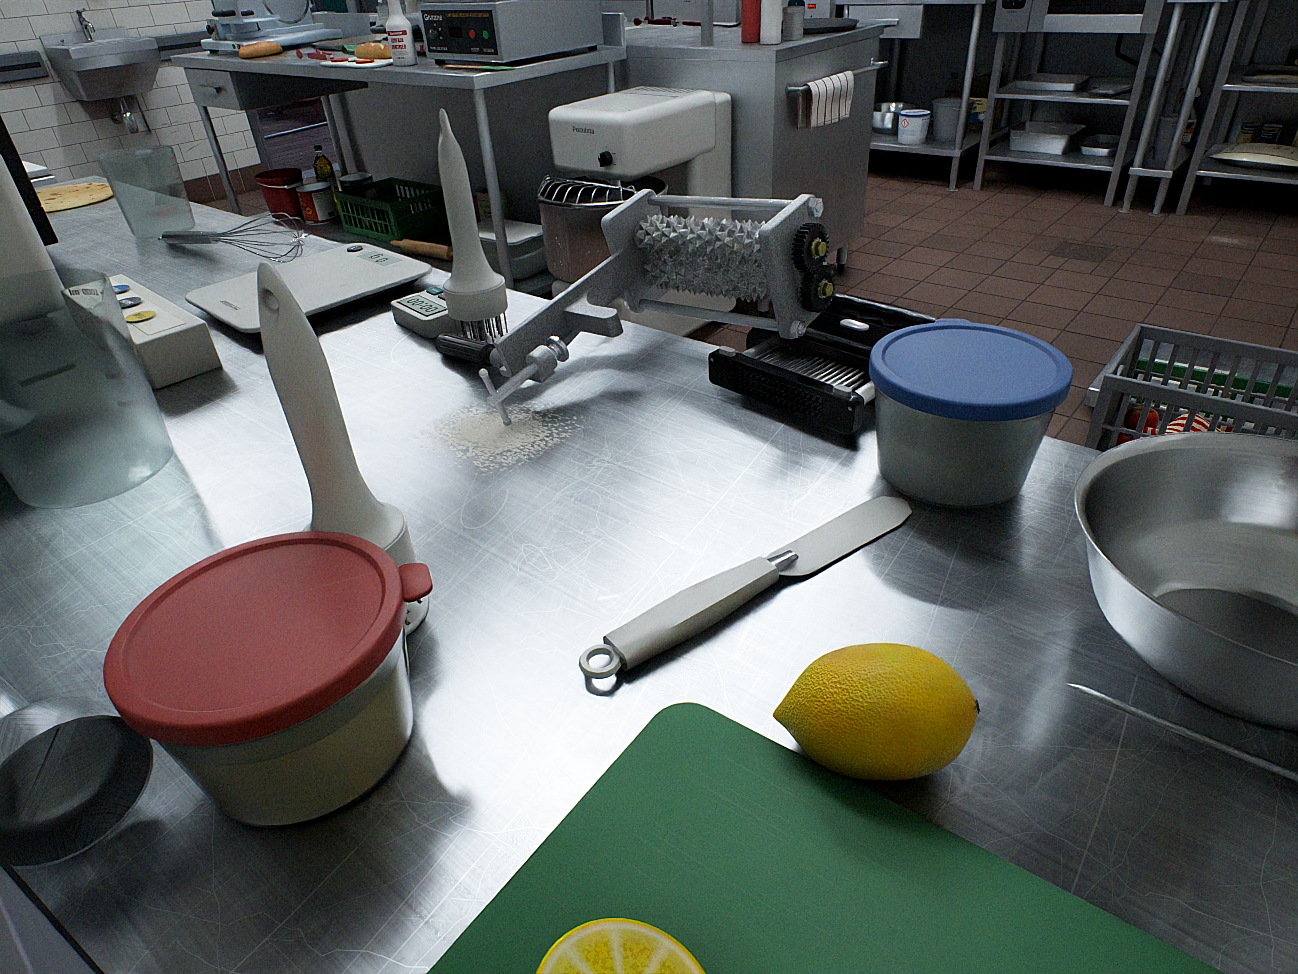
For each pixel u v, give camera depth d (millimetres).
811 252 606
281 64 2978
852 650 349
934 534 493
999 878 305
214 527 541
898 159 4954
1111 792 343
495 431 626
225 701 306
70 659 445
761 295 658
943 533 493
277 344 358
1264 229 3554
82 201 1325
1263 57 3840
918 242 3666
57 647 453
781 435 599
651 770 353
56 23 4185
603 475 568
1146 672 395
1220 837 324
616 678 411
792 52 2561
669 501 537
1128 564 434
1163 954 280
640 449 594
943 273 3330
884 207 4141
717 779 347
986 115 4102
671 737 367
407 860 335
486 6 2418
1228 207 3840
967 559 472
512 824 346
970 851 314
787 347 661
